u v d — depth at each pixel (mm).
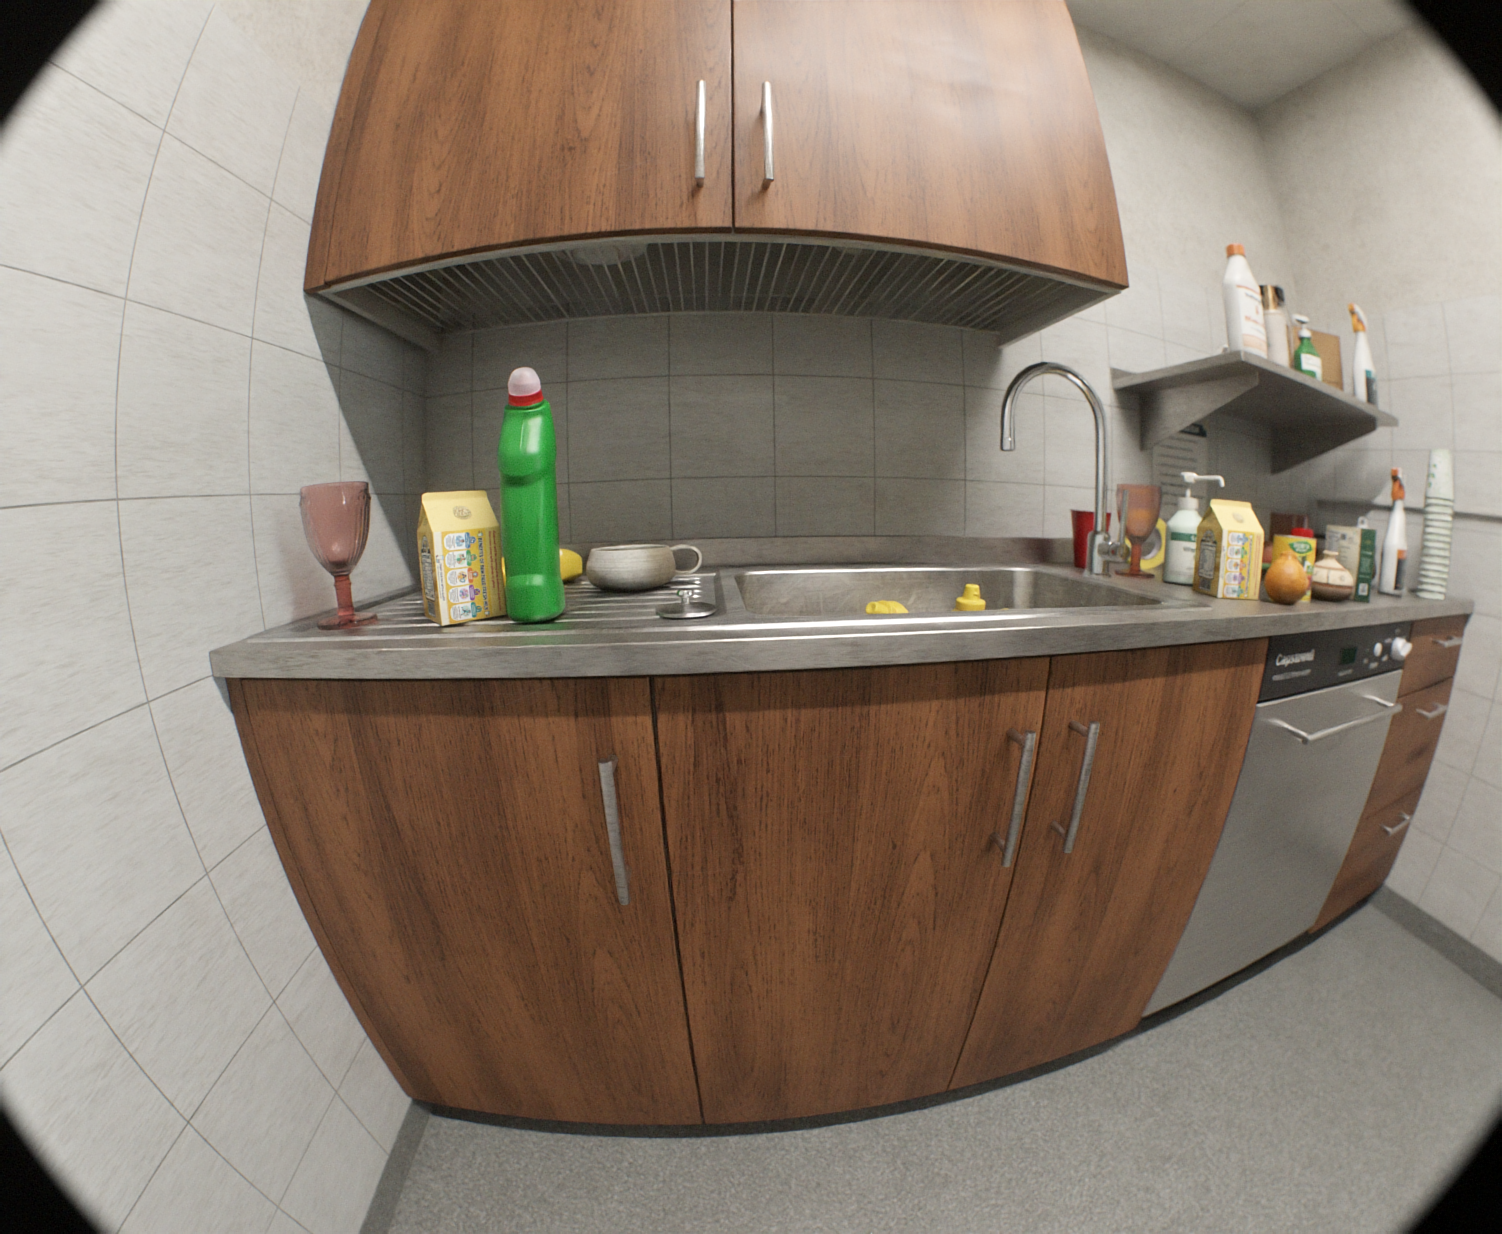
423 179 500
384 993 534
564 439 966
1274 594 586
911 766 518
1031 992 620
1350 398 693
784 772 507
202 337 363
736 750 498
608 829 460
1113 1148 534
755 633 479
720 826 513
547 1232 466
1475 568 599
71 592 240
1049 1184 507
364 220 502
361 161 479
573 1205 522
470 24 442
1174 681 534
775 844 523
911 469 1034
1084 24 808
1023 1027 640
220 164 302
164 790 333
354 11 385
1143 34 764
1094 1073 698
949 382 1004
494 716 472
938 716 510
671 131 522
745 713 491
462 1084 581
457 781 482
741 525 1029
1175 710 542
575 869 511
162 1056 224
